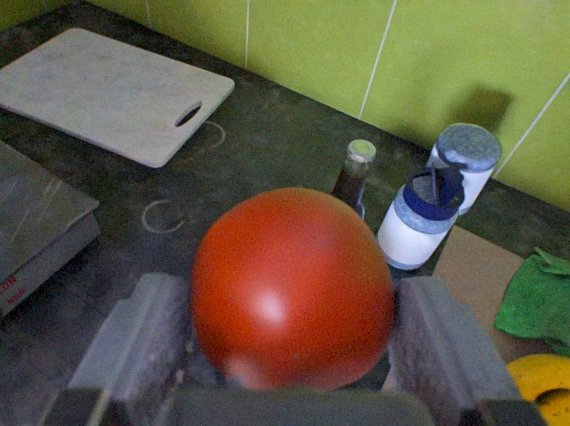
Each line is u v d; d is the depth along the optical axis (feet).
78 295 1.564
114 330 0.313
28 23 2.734
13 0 2.622
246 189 1.981
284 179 2.046
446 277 1.760
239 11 2.356
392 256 1.721
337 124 2.357
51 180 1.556
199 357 1.461
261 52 2.466
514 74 1.806
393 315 0.388
